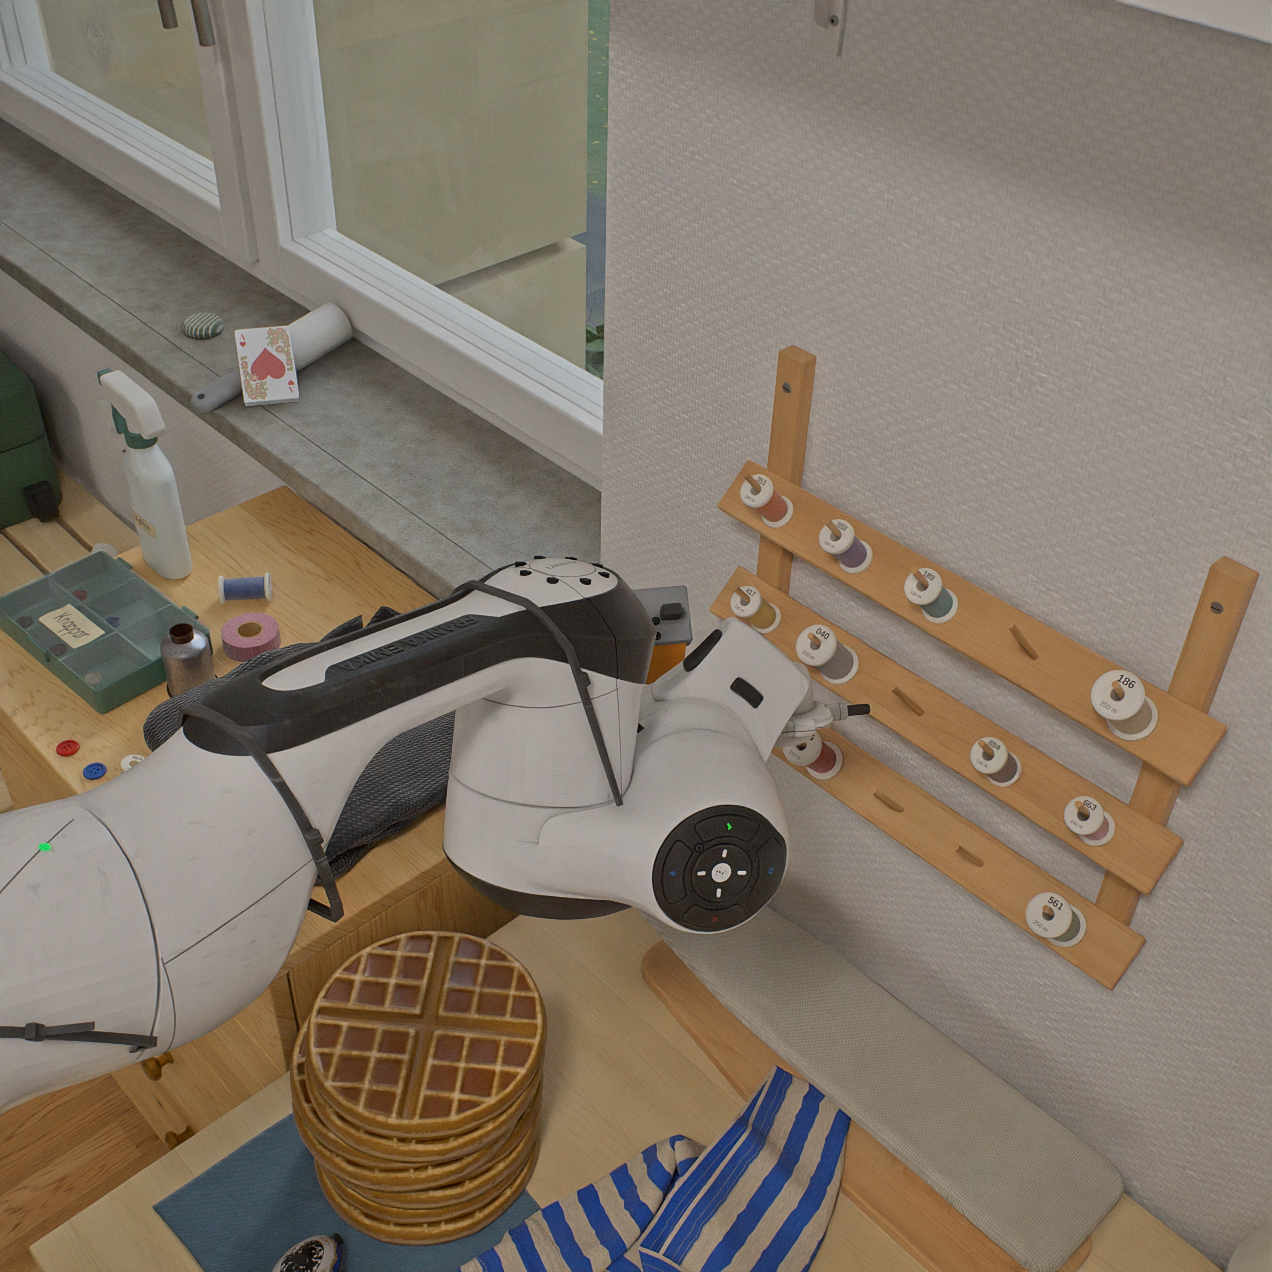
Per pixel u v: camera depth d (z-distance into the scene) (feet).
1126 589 3.036
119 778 1.985
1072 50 2.622
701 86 3.313
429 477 5.342
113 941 1.773
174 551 5.158
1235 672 2.926
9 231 6.853
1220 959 3.276
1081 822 3.104
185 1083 5.386
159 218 7.014
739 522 3.866
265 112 5.792
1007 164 2.818
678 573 4.161
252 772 1.960
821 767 3.763
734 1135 3.727
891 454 3.362
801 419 3.481
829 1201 3.680
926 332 3.137
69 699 4.738
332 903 2.053
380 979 3.643
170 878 1.849
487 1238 3.643
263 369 5.665
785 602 3.757
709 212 3.463
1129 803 3.212
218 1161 3.781
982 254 2.947
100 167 7.102
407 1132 3.343
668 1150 3.659
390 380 5.880
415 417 5.665
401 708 2.125
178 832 1.888
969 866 3.579
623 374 3.962
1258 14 1.662
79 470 7.649
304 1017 4.161
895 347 3.218
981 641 3.220
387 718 2.106
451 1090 3.412
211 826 1.909
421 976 3.661
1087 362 2.874
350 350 6.062
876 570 3.391
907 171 2.996
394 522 5.115
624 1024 4.150
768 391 3.574
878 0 2.875
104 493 7.512
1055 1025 3.787
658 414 3.924
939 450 3.250
